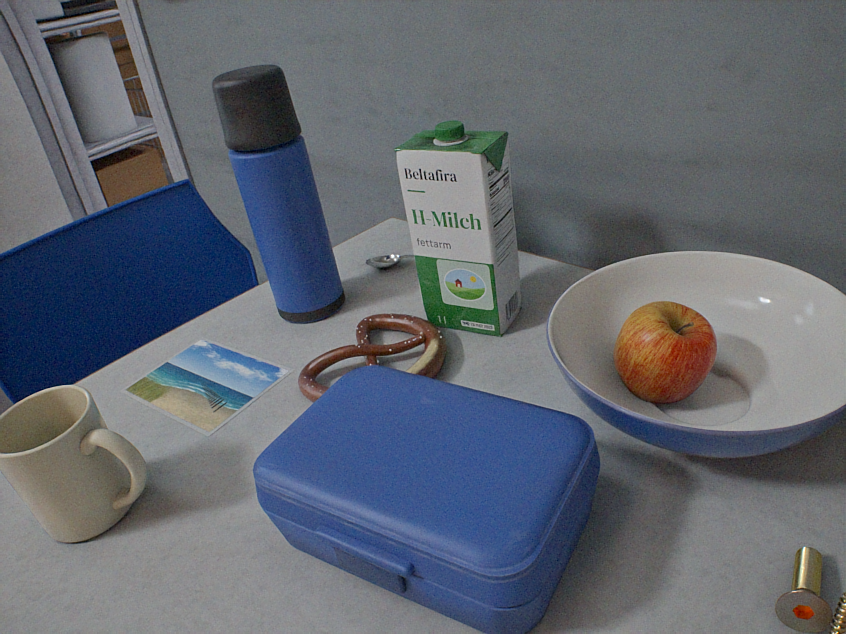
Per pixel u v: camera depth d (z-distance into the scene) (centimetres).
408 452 40.8
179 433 57.0
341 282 78.2
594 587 39.4
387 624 38.9
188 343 70.1
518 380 57.7
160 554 45.3
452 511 36.4
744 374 52.3
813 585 35.2
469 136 58.1
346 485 39.1
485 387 57.4
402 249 84.3
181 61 119.6
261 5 95.6
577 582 39.8
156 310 102.8
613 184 69.6
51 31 221.8
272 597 41.4
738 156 59.2
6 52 194.7
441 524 35.7
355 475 39.7
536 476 37.9
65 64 237.7
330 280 70.0
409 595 39.2
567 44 65.4
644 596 38.4
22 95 200.8
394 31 80.4
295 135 62.3
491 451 40.0
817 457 45.9
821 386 46.8
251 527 46.7
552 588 37.8
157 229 100.5
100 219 94.9
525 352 61.2
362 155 96.5
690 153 62.2
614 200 70.5
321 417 44.9
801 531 40.7
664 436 40.4
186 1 108.9
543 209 77.8
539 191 76.9
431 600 37.9
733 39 54.5
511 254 62.8
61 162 215.8
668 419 48.7
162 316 103.6
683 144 62.3
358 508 37.6
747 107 56.5
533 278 73.5
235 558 44.4
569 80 67.3
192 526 47.3
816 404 45.4
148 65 127.5
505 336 64.0
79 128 252.6
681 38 57.5
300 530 41.1
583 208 73.8
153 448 55.6
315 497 38.9
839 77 50.2
